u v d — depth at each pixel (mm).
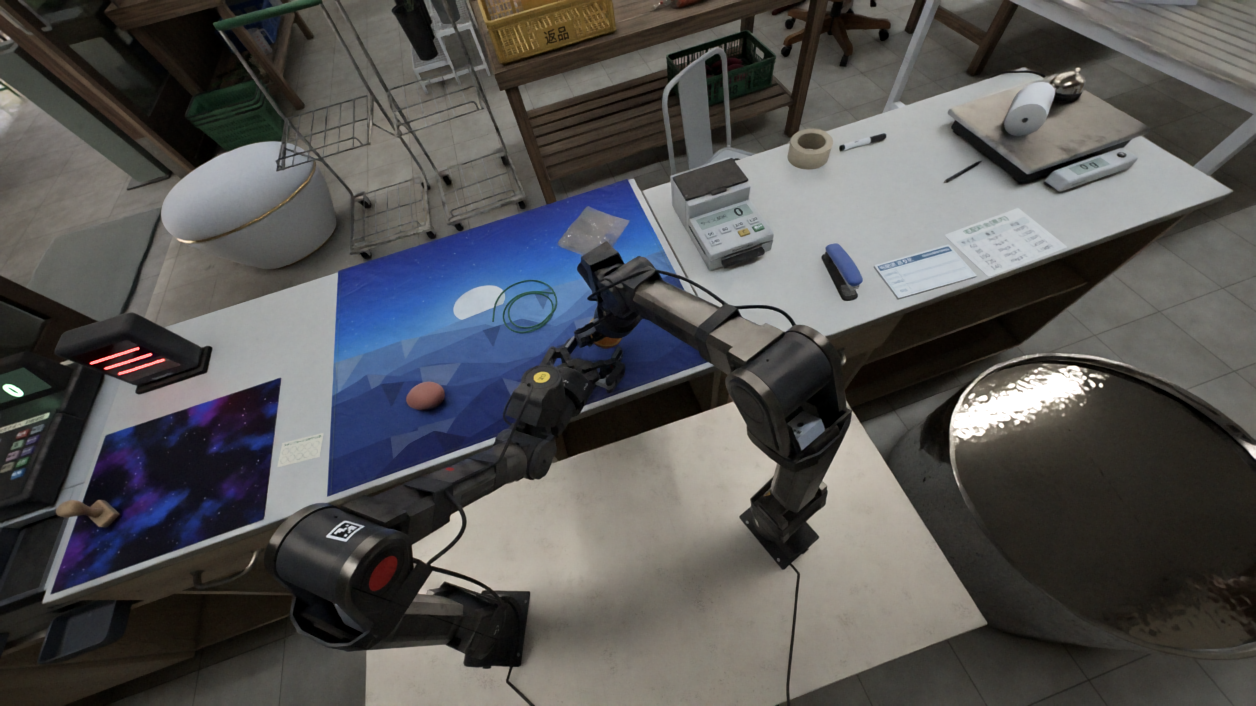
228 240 2138
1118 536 1017
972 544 1086
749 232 1036
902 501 687
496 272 1082
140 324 919
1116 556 998
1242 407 1525
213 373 1023
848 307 975
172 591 942
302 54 3864
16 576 882
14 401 991
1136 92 2389
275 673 1452
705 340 419
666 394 1315
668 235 1149
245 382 999
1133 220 1005
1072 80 1112
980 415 1191
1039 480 1094
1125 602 955
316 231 2418
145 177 3052
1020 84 1294
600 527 719
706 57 1548
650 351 916
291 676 1442
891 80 2699
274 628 1522
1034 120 1056
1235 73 1188
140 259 2635
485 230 1164
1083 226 1012
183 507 856
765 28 3187
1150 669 1213
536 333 973
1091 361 1219
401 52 3666
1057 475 1096
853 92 2682
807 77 2255
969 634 1295
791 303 997
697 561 677
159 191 3008
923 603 618
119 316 907
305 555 319
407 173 2789
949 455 1128
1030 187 1090
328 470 862
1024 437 1150
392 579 346
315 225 2393
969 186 1115
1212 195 1014
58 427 961
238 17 1851
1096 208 1034
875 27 2869
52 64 2415
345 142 3058
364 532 332
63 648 920
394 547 341
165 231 2767
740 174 1076
